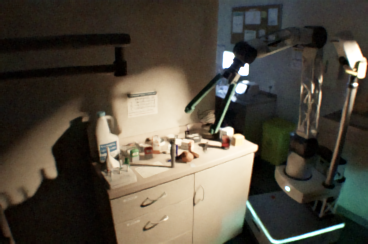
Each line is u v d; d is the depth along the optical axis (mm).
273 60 3074
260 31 3141
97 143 1234
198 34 1587
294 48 2778
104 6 1210
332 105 2500
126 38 977
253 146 1528
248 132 2989
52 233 1381
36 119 1174
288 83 2945
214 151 1456
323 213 1650
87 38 902
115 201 1083
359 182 1861
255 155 3213
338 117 2106
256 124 3036
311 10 2494
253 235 1777
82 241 1519
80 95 1276
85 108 1311
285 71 2951
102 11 1213
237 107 3610
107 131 1251
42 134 1211
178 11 1459
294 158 1605
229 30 3645
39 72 895
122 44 977
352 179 1913
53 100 1200
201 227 1490
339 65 2246
